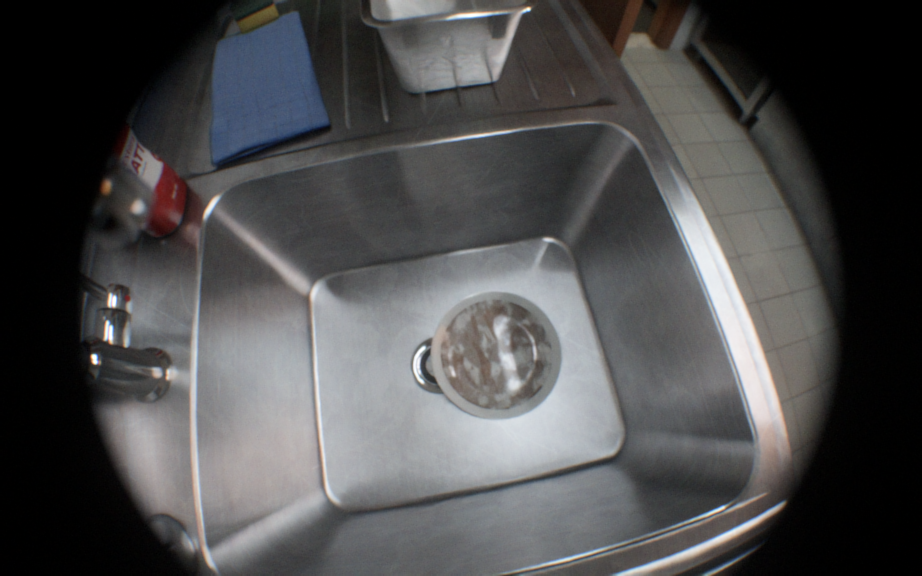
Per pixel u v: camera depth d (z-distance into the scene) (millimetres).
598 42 407
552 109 366
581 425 489
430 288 559
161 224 305
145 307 299
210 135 358
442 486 466
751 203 1371
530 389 496
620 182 400
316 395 506
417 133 356
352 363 522
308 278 541
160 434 261
